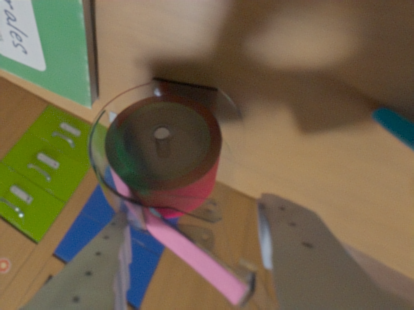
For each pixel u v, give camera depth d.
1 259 1.090
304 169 0.111
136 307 0.950
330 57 0.078
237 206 1.182
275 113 0.104
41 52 0.158
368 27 0.068
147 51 0.126
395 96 0.075
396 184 0.092
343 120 0.088
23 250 1.120
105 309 0.051
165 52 0.121
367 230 0.113
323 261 0.055
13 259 1.091
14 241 1.151
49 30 0.142
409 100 0.074
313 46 0.079
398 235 0.107
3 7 0.152
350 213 0.112
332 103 0.086
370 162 0.092
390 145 0.085
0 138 1.564
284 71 0.091
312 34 0.078
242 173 0.139
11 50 0.176
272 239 0.063
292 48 0.084
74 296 0.056
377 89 0.076
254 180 0.136
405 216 0.099
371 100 0.079
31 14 0.142
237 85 0.108
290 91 0.094
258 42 0.091
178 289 0.966
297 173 0.115
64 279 0.063
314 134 0.098
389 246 0.113
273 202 0.082
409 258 0.111
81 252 0.075
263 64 0.095
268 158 0.121
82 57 0.140
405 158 0.085
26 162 1.451
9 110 1.707
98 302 0.053
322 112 0.091
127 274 0.077
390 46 0.068
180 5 0.102
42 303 0.054
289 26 0.081
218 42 0.102
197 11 0.099
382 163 0.090
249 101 0.109
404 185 0.091
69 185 1.348
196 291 0.956
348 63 0.076
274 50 0.089
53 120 1.640
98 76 0.158
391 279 1.109
